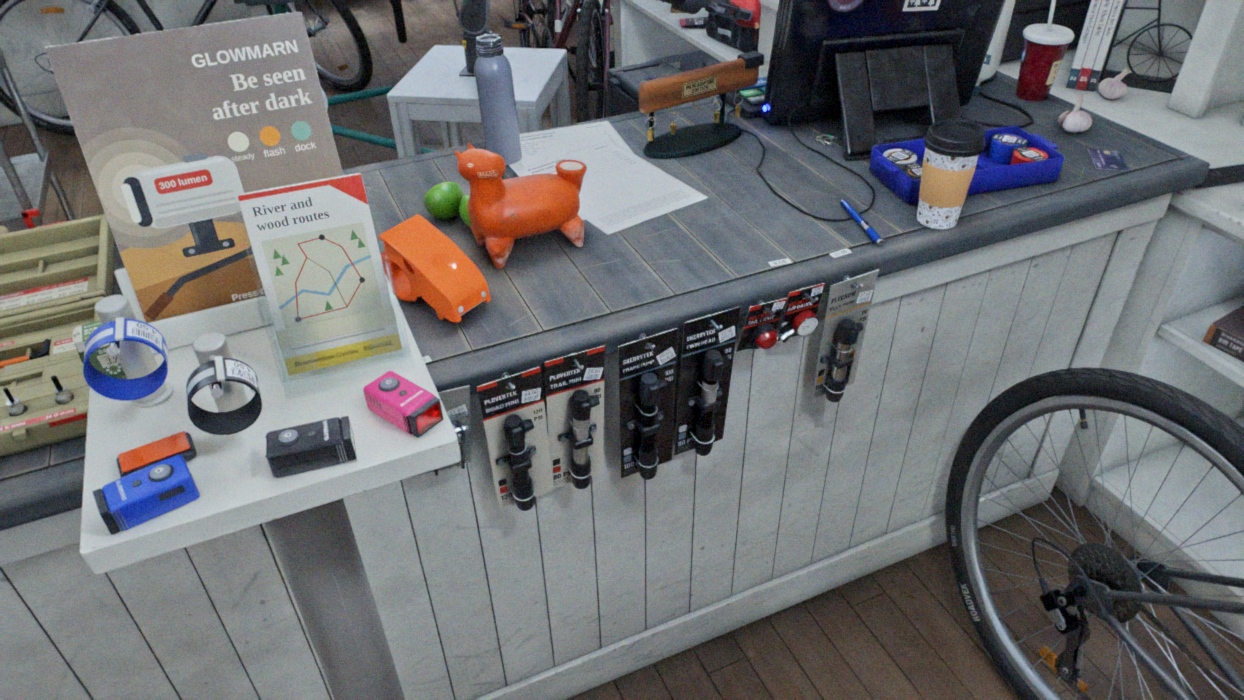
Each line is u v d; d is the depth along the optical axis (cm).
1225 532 188.6
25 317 119.4
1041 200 146.5
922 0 156.5
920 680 173.5
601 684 174.0
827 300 137.8
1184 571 143.0
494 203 128.3
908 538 192.4
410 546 132.5
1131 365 184.2
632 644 170.5
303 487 67.5
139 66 74.4
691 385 132.1
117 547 63.6
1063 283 164.7
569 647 164.6
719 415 139.9
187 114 76.9
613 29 396.9
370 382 77.3
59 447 103.9
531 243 139.2
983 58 168.4
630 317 122.4
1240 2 172.2
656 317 122.5
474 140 384.1
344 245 75.1
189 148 77.8
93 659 119.6
